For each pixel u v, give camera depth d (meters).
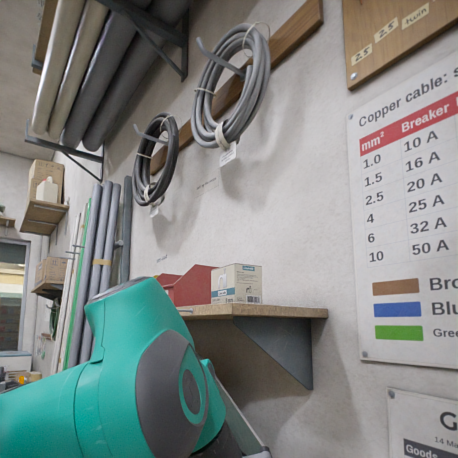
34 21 2.326
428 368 0.442
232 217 0.839
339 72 0.600
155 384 0.212
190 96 1.088
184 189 1.071
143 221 1.349
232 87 0.859
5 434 0.222
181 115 1.133
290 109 0.697
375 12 0.537
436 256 0.441
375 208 0.518
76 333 1.373
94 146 1.861
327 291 0.584
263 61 0.670
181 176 1.096
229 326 0.813
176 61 1.204
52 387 0.235
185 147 1.089
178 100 1.163
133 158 1.517
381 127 0.520
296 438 0.615
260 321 0.538
